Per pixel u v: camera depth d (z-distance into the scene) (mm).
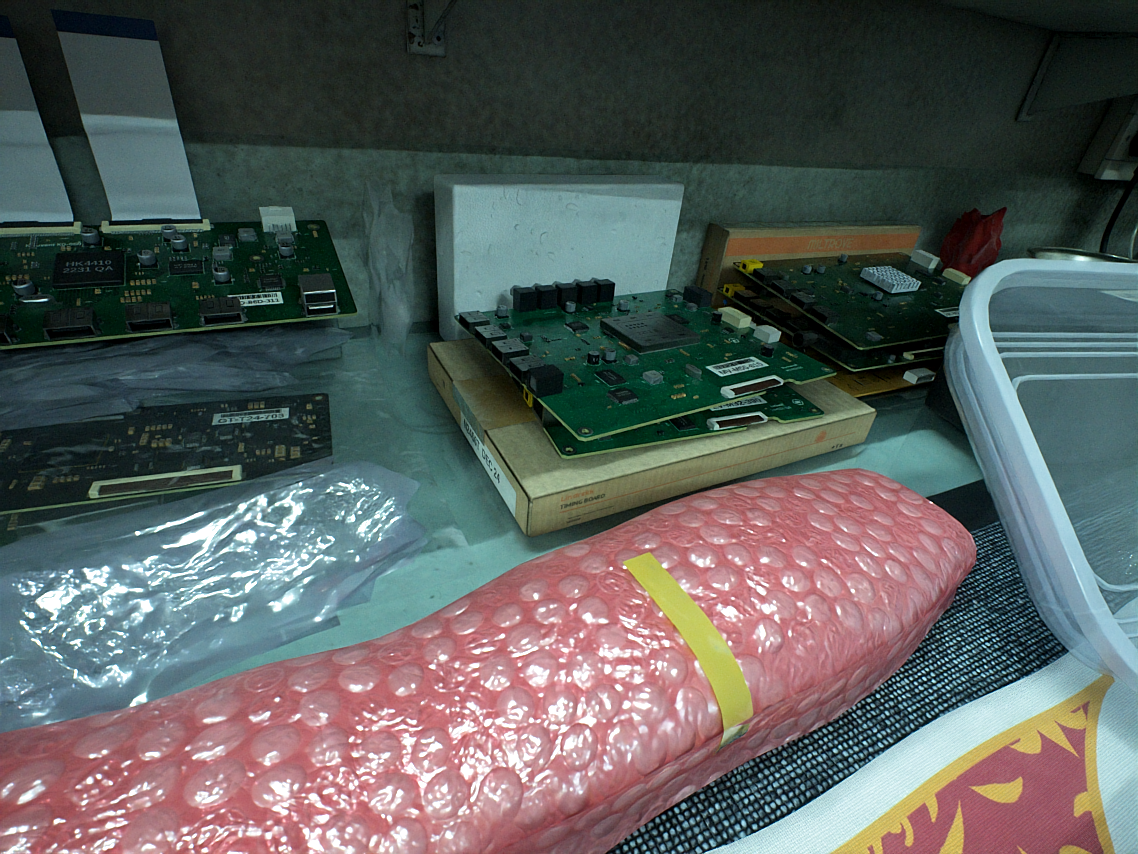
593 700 137
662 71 398
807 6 420
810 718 169
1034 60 549
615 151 413
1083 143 650
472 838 117
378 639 157
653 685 141
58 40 267
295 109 319
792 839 148
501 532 254
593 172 414
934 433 370
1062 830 157
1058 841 154
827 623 162
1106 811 162
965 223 587
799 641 157
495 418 270
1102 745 179
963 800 161
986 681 196
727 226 469
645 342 308
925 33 478
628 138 412
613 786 130
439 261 359
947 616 220
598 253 388
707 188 463
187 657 190
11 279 242
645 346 305
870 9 444
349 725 128
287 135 324
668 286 498
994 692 191
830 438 308
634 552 177
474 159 374
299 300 271
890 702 186
